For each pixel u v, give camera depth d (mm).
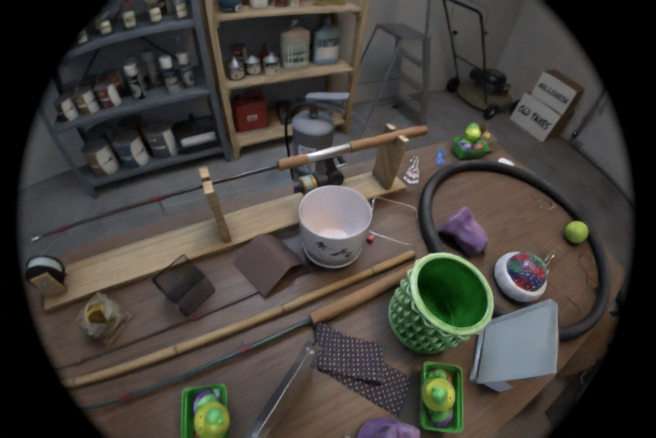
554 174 2182
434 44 2438
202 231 652
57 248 1378
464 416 461
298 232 692
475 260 681
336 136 2211
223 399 416
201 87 1515
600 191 2122
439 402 390
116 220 1538
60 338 473
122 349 484
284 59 1672
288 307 553
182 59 1363
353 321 564
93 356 463
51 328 480
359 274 610
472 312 502
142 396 439
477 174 897
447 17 2071
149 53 1374
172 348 483
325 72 1739
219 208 544
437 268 542
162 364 478
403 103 2655
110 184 1710
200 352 500
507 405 473
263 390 471
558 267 685
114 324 499
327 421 448
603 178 2260
